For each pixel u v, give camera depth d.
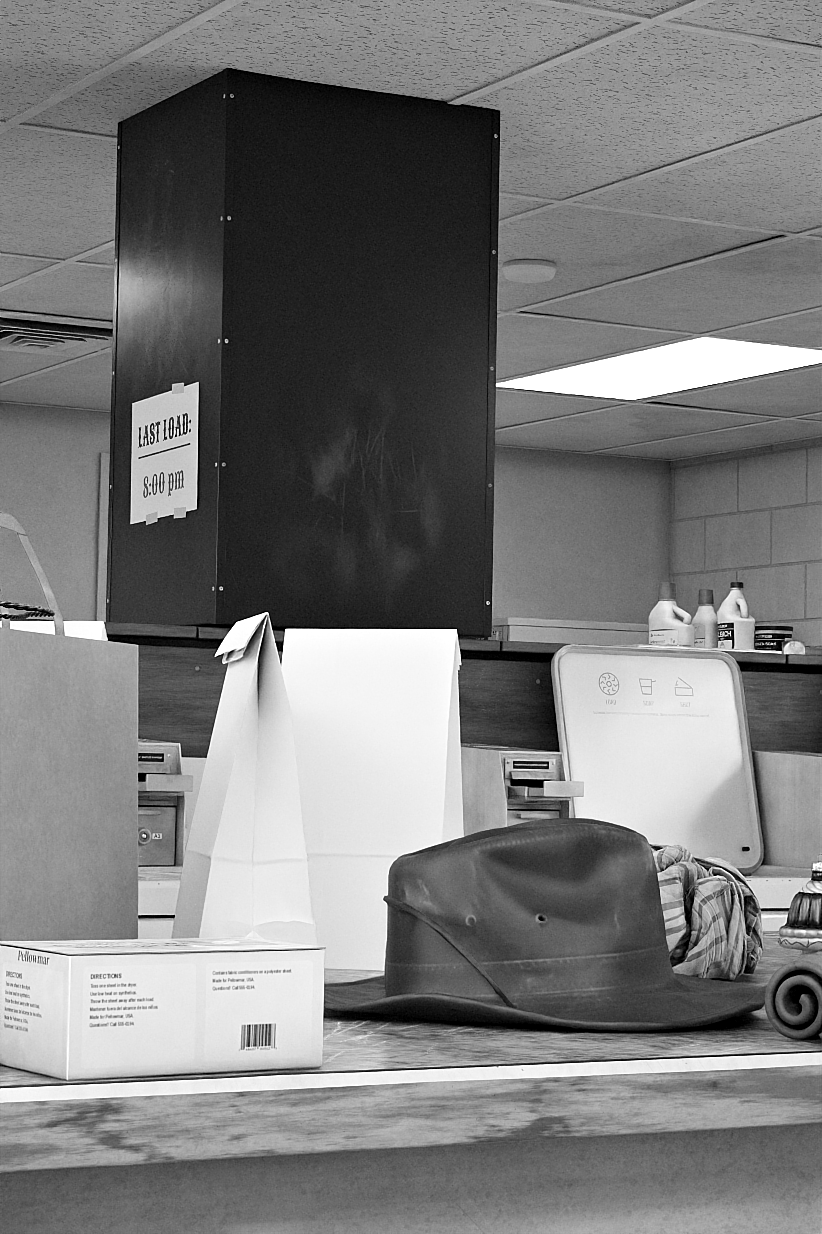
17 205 5.773
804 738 5.175
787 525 9.559
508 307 6.928
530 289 6.663
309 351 4.650
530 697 4.876
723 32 4.318
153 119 4.864
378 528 4.702
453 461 4.782
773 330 7.206
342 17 4.282
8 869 2.038
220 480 4.555
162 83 4.715
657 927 1.940
